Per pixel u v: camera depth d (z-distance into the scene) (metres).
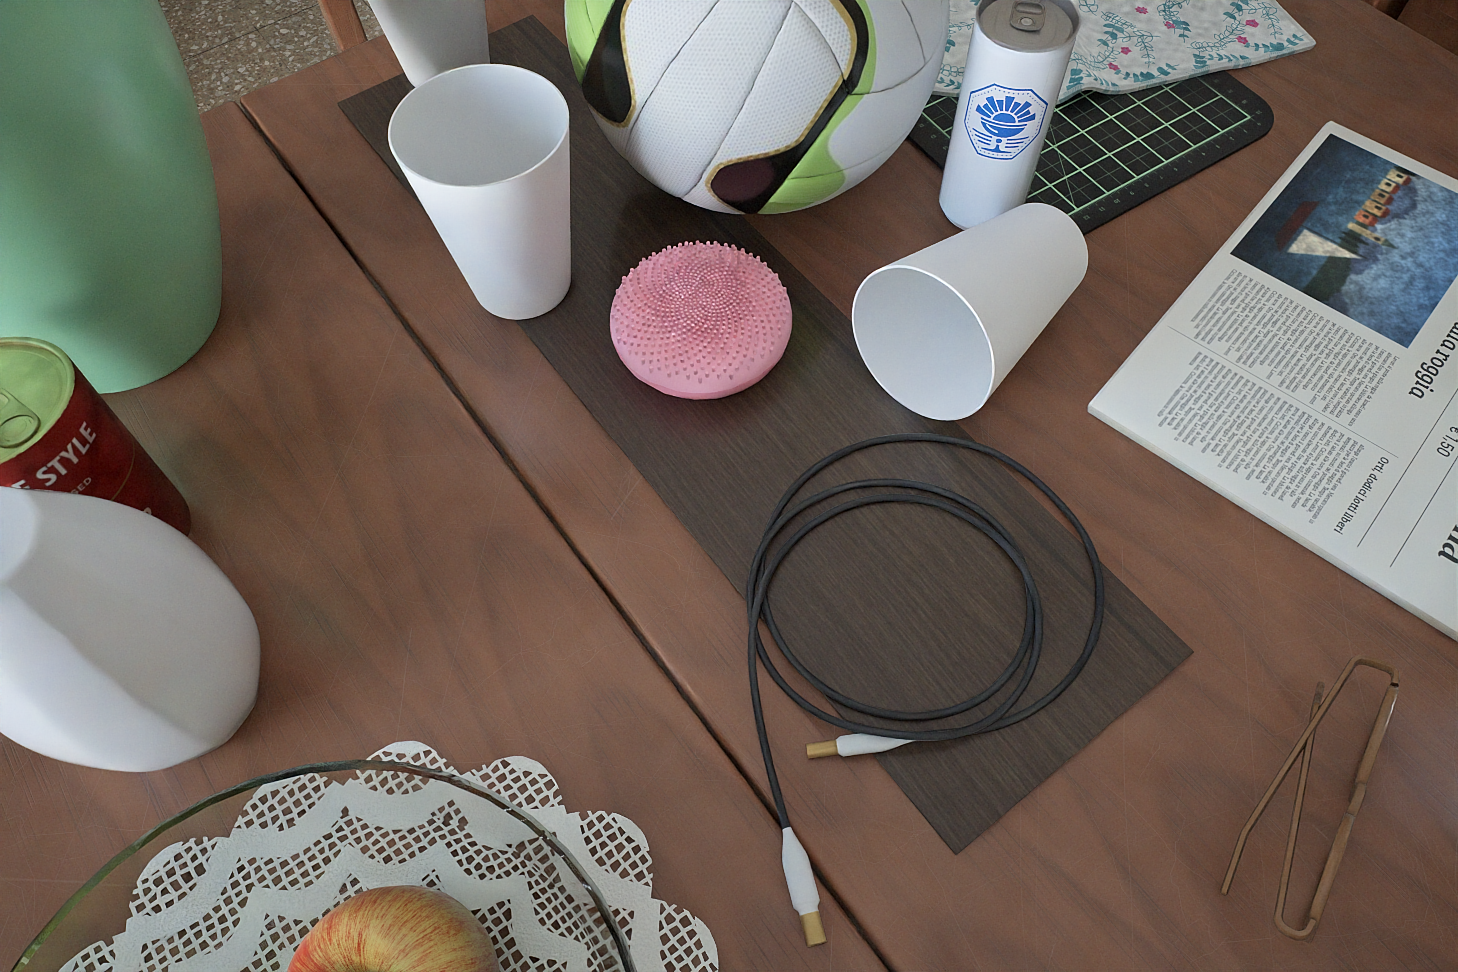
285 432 0.572
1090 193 0.654
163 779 0.476
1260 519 0.538
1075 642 0.502
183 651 0.409
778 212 0.594
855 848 0.457
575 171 0.669
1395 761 0.474
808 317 0.606
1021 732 0.480
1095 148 0.674
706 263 0.580
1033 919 0.442
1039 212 0.568
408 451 0.565
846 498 0.544
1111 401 0.568
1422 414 0.562
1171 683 0.494
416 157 0.543
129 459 0.486
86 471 0.459
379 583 0.525
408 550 0.534
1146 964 0.432
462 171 0.578
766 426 0.567
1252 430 0.558
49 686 0.375
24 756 0.482
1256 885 0.448
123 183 0.460
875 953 0.439
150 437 0.571
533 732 0.485
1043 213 0.567
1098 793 0.468
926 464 0.554
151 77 0.459
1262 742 0.479
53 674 0.373
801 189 0.559
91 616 0.374
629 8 0.502
